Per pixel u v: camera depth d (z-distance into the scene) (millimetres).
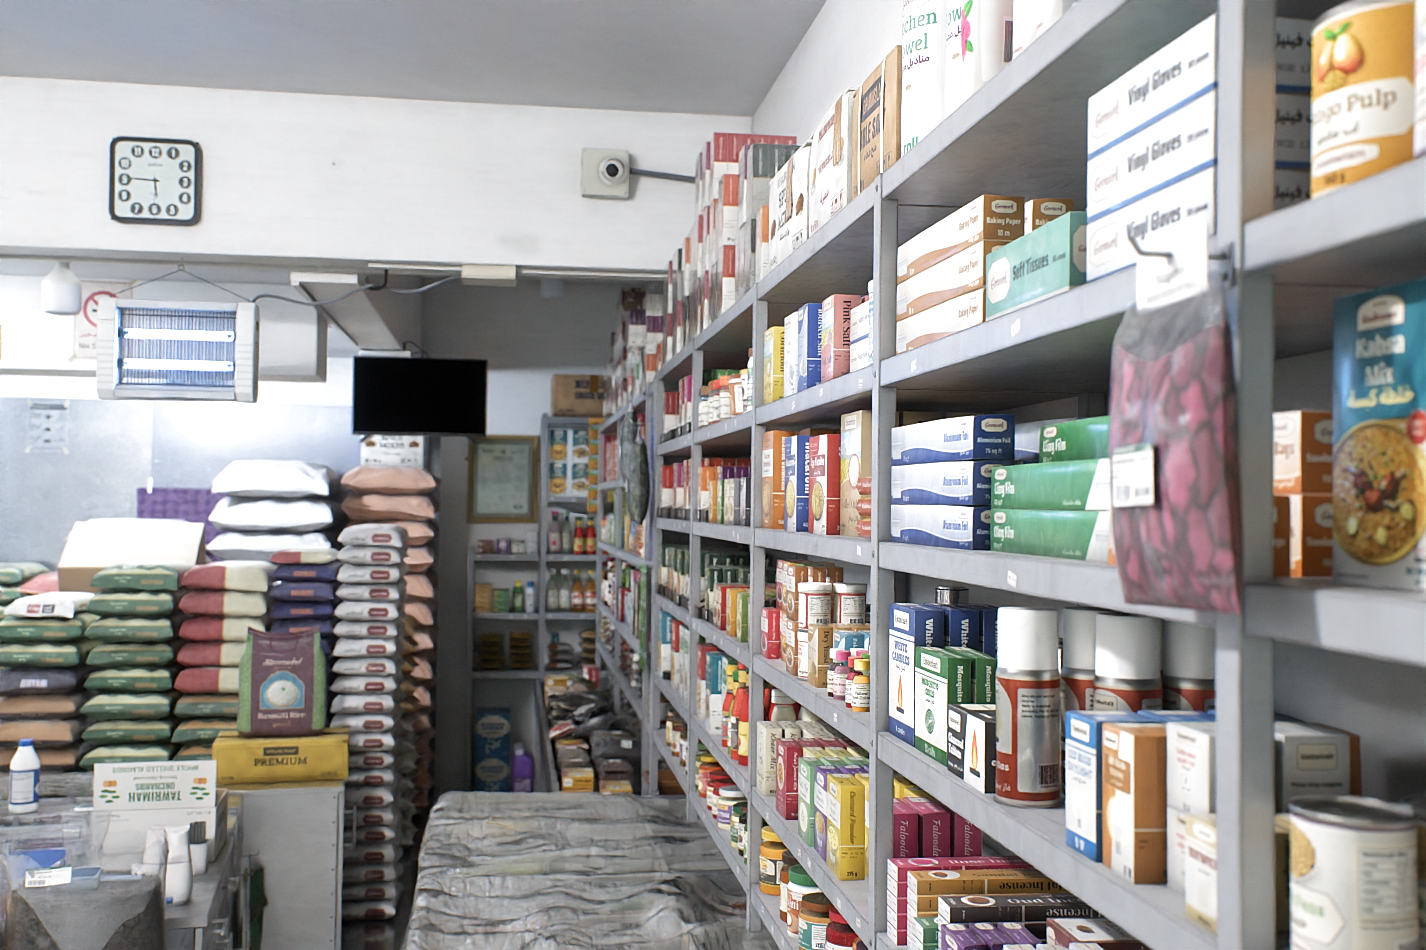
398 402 6805
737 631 3046
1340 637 828
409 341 7242
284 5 3746
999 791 1408
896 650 1804
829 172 2251
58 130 4446
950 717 1573
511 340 8278
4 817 4595
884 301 1857
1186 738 1078
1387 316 883
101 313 4483
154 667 5515
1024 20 1402
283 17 3839
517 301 8289
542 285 7265
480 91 4495
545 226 4647
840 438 2207
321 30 3939
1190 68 1045
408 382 6814
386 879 5554
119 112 4472
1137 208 1125
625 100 4572
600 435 7594
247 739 5182
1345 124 863
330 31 3946
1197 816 1026
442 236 4600
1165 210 1078
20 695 5436
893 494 1821
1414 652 762
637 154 4695
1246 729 935
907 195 1838
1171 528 897
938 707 1630
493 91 4493
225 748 5101
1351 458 916
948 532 1597
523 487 8259
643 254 4689
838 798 2096
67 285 4676
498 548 7895
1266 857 934
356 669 5568
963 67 1574
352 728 5539
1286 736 1055
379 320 5722
